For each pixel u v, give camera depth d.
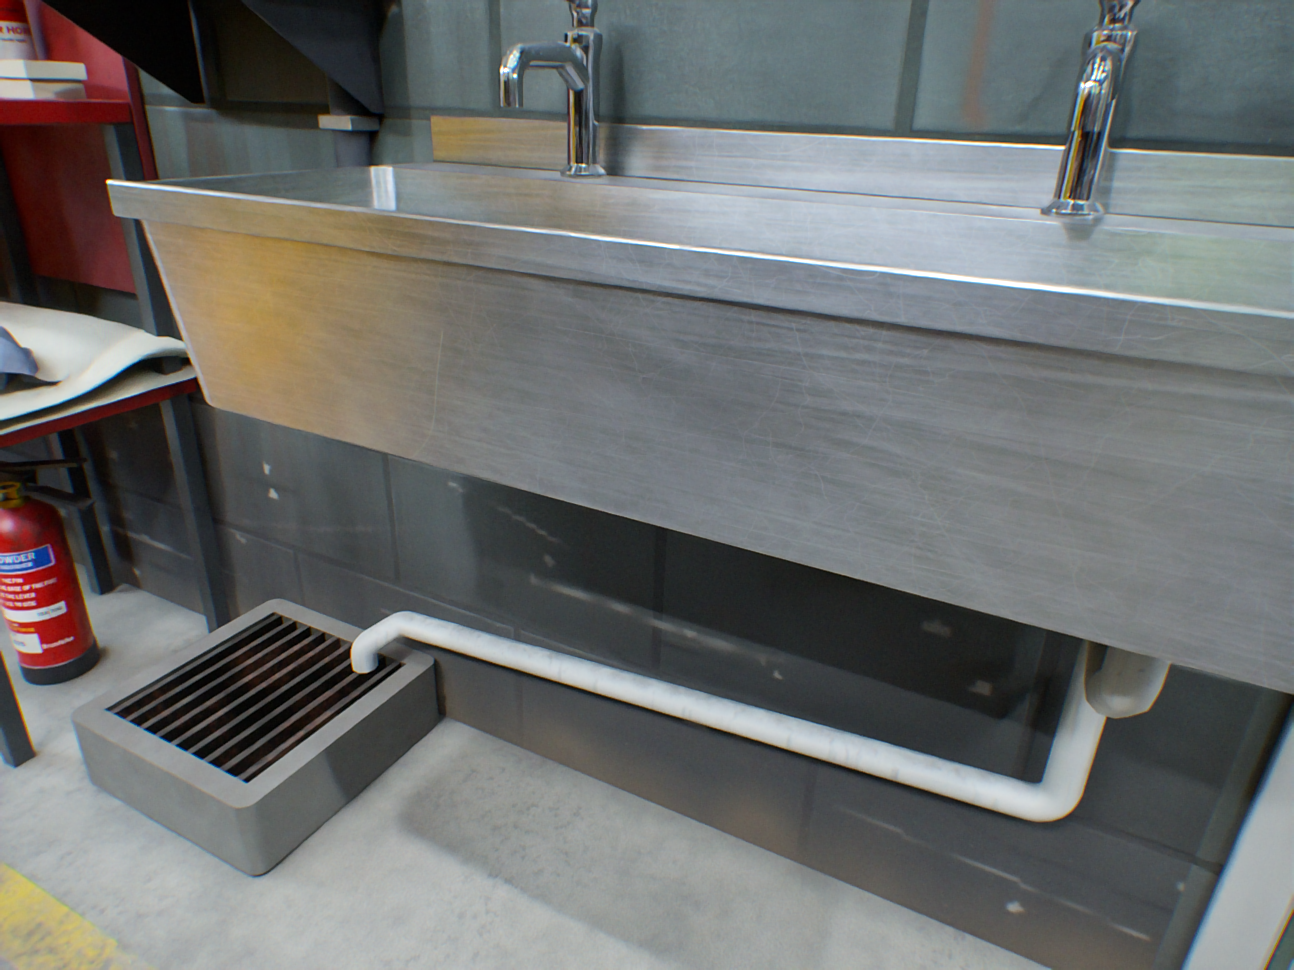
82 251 1.371
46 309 1.390
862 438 0.478
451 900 1.074
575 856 1.143
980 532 0.470
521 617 1.226
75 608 1.427
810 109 0.803
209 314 0.704
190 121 1.186
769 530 0.536
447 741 1.337
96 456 1.606
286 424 0.722
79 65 1.142
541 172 0.913
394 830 1.173
